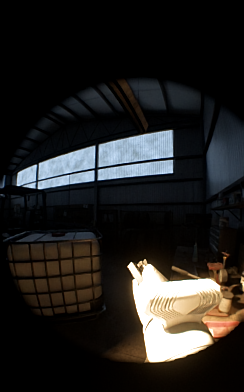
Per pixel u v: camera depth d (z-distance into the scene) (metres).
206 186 3.943
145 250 4.113
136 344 1.247
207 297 0.115
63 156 6.195
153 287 0.122
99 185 5.354
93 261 1.602
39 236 1.748
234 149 1.567
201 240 4.150
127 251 4.193
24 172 7.616
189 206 4.299
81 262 1.536
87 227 5.202
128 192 5.045
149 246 4.731
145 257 4.273
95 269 1.622
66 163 6.122
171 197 4.483
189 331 0.103
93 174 5.561
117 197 5.208
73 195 6.007
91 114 5.163
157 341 0.106
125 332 1.421
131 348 1.188
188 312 0.115
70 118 5.600
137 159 4.847
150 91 3.403
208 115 2.924
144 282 0.191
